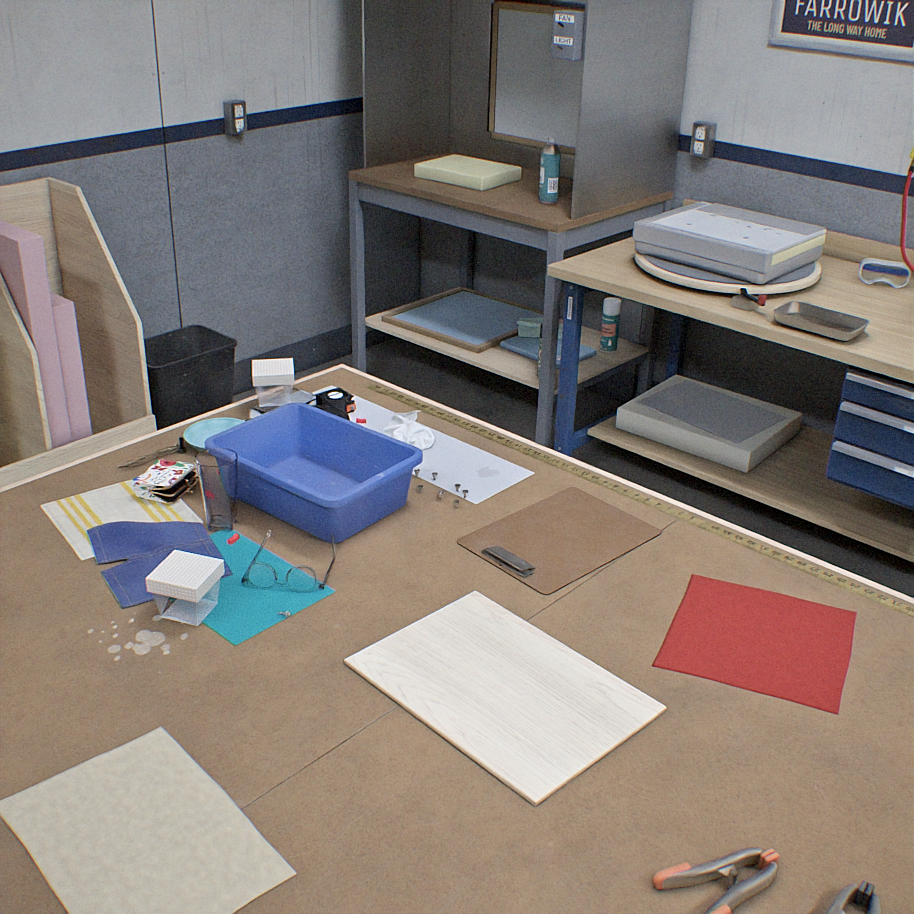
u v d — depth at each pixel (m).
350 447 2.167
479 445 2.330
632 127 3.628
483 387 4.564
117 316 3.480
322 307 4.639
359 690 1.608
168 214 3.922
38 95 3.415
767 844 1.358
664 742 1.522
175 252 3.998
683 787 1.445
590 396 4.508
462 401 4.434
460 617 1.763
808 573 1.914
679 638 1.736
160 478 2.079
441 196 3.809
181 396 3.843
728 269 3.212
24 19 3.300
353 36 4.275
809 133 3.548
